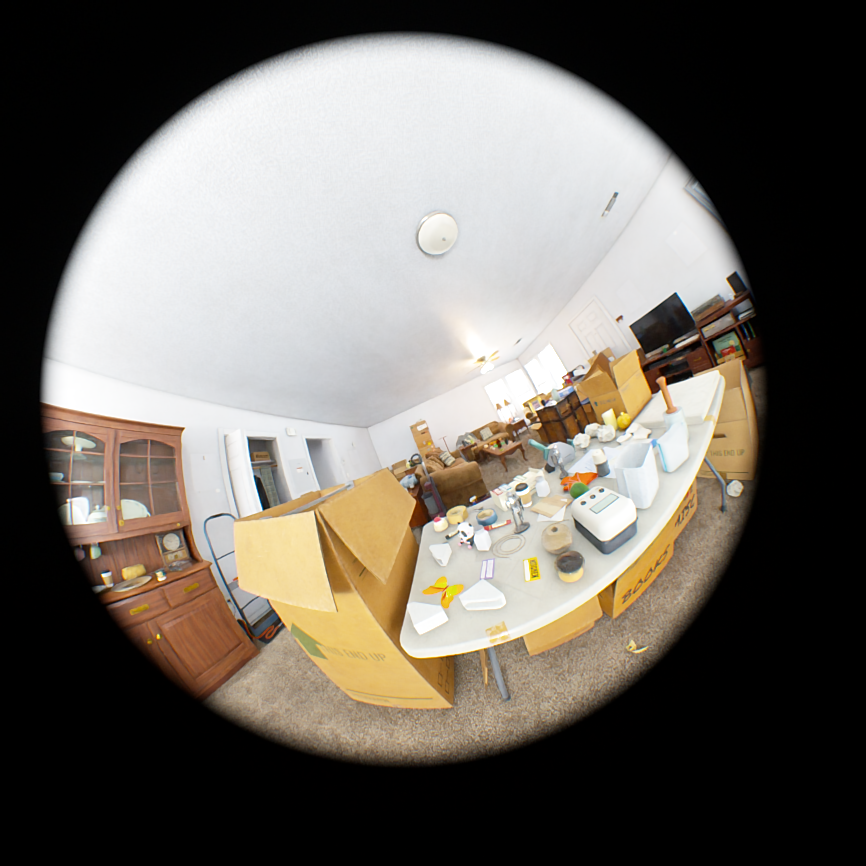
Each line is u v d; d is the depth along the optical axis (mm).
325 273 907
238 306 758
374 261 971
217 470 1128
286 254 667
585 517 251
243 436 1393
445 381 4575
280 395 1956
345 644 231
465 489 2231
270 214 429
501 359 4797
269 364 1394
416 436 5246
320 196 466
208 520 733
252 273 645
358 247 831
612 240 899
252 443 2284
